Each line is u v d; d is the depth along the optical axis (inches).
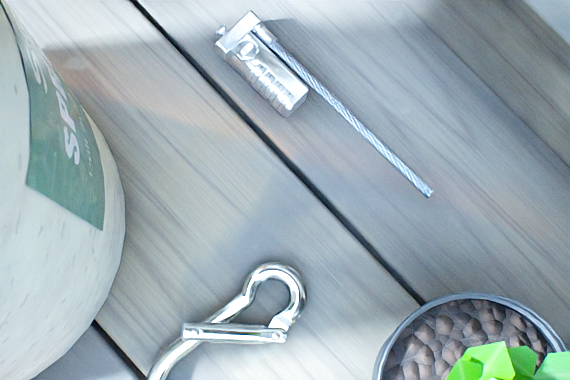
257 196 15.89
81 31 16.30
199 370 15.20
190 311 15.39
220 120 16.13
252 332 14.83
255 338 14.85
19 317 9.76
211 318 14.98
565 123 15.09
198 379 15.17
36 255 9.27
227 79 16.31
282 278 15.20
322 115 16.29
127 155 15.88
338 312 15.56
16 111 7.82
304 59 16.49
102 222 12.75
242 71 15.83
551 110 15.15
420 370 12.75
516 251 16.01
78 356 15.13
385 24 16.73
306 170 16.06
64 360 15.10
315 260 15.72
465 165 16.27
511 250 16.01
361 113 16.35
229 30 15.78
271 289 15.56
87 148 11.77
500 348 10.91
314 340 15.43
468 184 16.20
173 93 16.17
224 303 15.16
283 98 15.60
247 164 15.99
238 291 15.52
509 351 11.35
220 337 14.63
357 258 15.78
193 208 15.77
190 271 15.54
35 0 16.36
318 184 16.03
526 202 16.21
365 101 16.40
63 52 16.19
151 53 16.30
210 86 16.27
